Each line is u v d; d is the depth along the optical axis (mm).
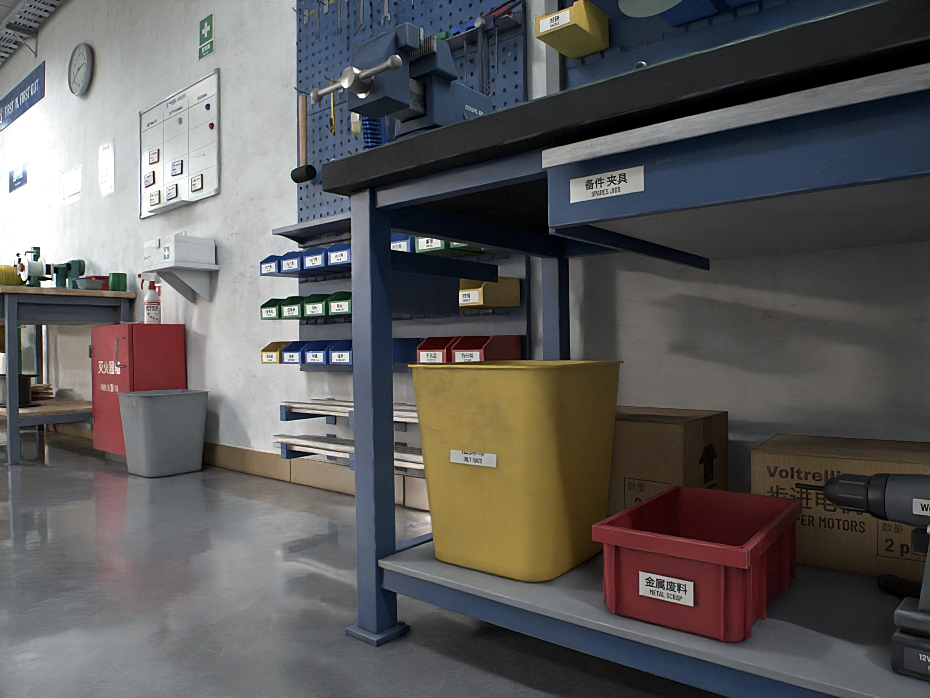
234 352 2663
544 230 1532
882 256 1217
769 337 1351
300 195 2333
